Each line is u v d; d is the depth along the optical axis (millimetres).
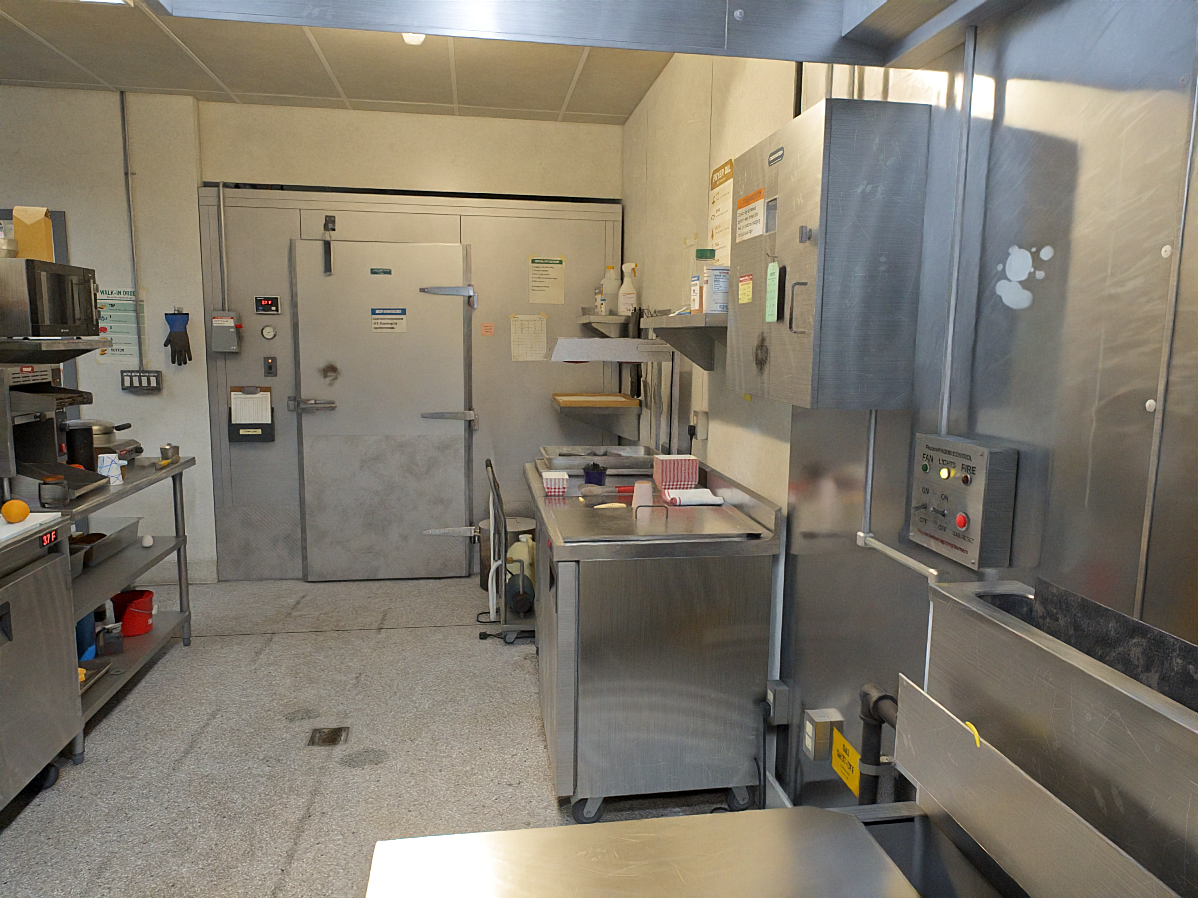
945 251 1590
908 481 1732
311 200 4677
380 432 4826
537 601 3790
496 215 4851
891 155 1634
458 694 3411
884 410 1832
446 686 3487
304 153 4727
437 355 4817
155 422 4707
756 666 2459
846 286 1658
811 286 1669
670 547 2363
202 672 3592
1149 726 725
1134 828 745
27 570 2455
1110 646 900
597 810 2508
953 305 1510
